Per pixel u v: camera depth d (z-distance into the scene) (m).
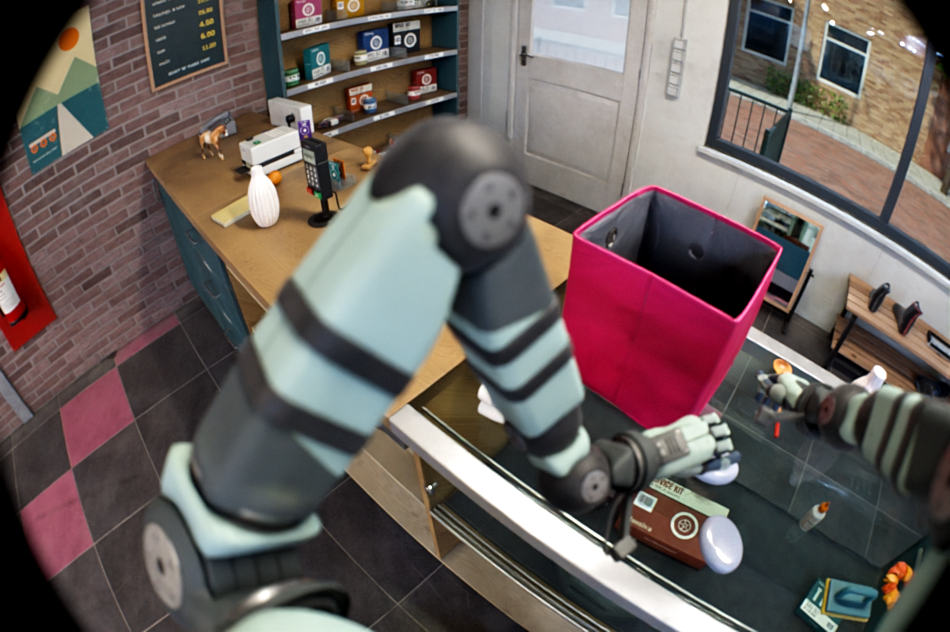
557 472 0.389
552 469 0.389
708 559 0.554
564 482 0.392
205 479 0.210
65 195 1.480
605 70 2.589
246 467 0.209
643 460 0.425
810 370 0.850
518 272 0.278
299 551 1.422
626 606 0.545
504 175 0.229
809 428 0.420
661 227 0.849
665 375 0.669
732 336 0.562
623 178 2.936
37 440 1.512
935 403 0.178
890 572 0.465
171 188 1.472
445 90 3.038
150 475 1.546
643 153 2.734
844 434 0.331
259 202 1.141
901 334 1.683
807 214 2.156
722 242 0.769
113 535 1.286
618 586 0.549
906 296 1.855
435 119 0.241
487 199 0.229
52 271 1.557
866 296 1.913
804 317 2.455
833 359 2.190
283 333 0.225
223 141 1.831
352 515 1.557
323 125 2.454
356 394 0.235
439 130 0.228
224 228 1.216
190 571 0.200
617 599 0.551
